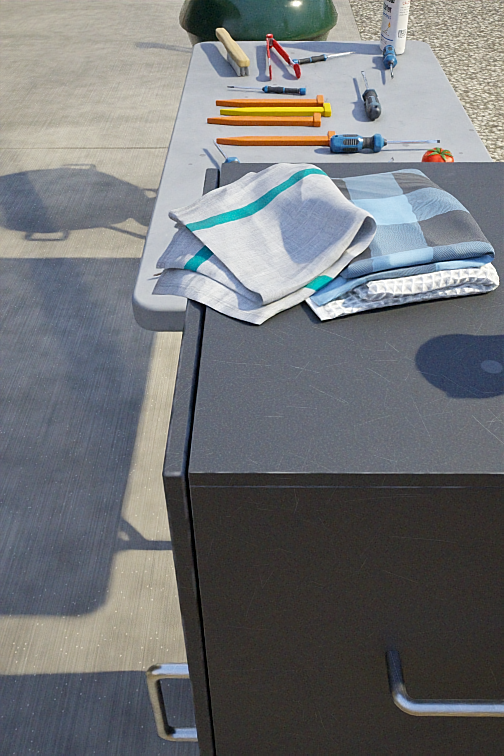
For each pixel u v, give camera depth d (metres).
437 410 0.460
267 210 0.630
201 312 0.551
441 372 0.488
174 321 1.018
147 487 1.735
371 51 1.845
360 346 0.510
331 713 0.614
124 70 4.014
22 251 2.564
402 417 0.455
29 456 1.815
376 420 0.454
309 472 0.422
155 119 3.474
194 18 2.134
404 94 1.613
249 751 0.663
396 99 1.590
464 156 1.365
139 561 1.577
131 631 1.451
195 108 1.561
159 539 1.620
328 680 0.577
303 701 0.600
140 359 2.101
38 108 3.596
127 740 1.291
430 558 0.473
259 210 0.635
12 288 2.387
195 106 1.570
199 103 1.583
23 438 1.863
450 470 0.422
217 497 0.436
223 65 1.774
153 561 1.576
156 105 3.612
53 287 2.389
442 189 0.627
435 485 0.427
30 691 1.360
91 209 2.795
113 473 1.770
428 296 0.544
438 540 0.460
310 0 2.097
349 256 0.552
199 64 1.781
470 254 0.539
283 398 0.470
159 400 1.968
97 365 2.083
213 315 0.540
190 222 0.635
